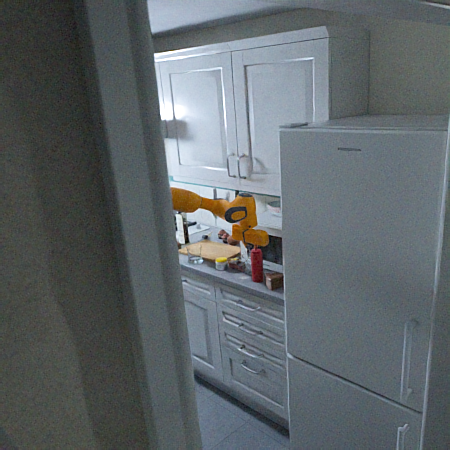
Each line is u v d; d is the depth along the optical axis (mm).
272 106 2053
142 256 377
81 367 377
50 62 311
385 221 1436
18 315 330
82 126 337
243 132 2224
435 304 1275
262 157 2186
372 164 1410
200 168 2536
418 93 1895
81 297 364
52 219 334
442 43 1775
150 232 378
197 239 2842
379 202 1432
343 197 1521
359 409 1753
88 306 370
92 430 397
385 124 1501
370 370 1657
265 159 2176
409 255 1412
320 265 1679
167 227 393
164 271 405
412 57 1870
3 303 321
